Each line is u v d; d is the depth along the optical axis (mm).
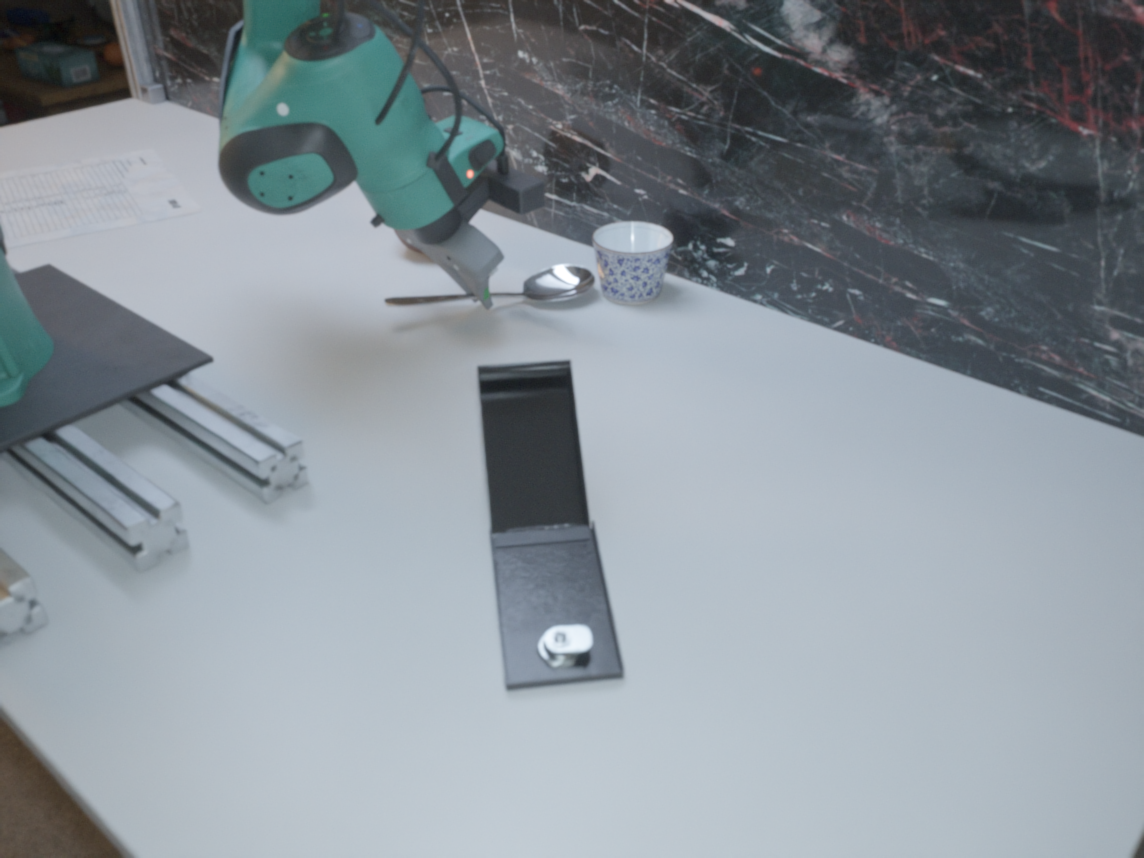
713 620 680
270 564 726
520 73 1158
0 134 1546
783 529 760
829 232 982
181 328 1025
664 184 1088
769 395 920
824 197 970
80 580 712
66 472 749
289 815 555
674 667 645
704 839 543
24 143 1511
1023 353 904
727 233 1061
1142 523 767
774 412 896
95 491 730
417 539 750
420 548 741
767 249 1036
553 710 616
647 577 716
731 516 773
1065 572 721
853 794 566
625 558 733
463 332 1019
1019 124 827
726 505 785
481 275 949
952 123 862
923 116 876
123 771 578
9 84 3123
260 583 710
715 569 723
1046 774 578
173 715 612
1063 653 656
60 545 743
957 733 602
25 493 796
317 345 996
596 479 812
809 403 908
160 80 1683
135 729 603
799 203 990
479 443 855
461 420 884
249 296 1086
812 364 967
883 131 905
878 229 947
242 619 680
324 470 822
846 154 937
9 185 1362
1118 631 672
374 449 847
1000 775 577
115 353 886
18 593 651
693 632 671
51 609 688
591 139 1129
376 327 1027
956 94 850
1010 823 551
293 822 551
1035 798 565
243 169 840
